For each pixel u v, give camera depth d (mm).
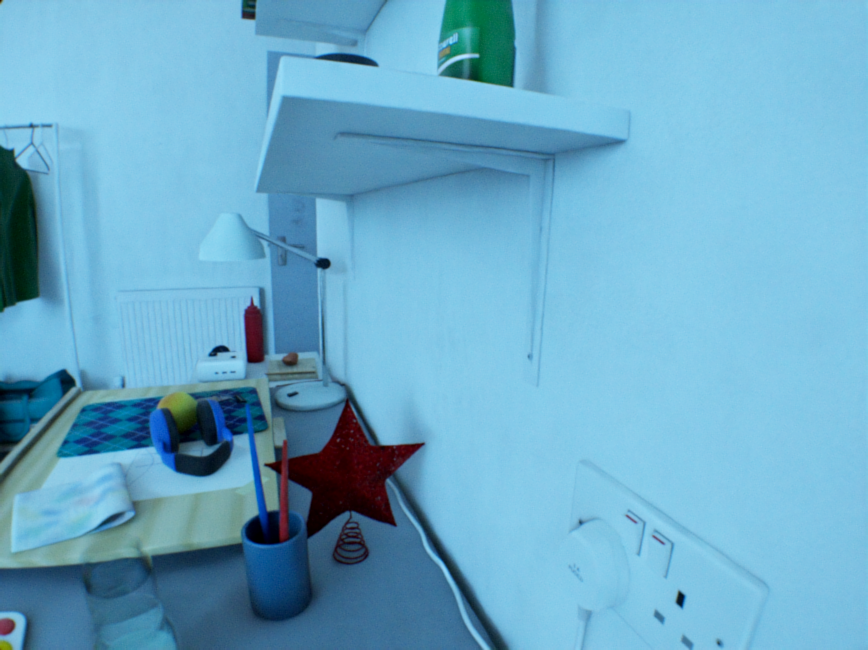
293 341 2624
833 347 182
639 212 279
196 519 565
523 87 385
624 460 302
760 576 213
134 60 2183
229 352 1354
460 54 250
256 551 447
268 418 877
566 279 348
